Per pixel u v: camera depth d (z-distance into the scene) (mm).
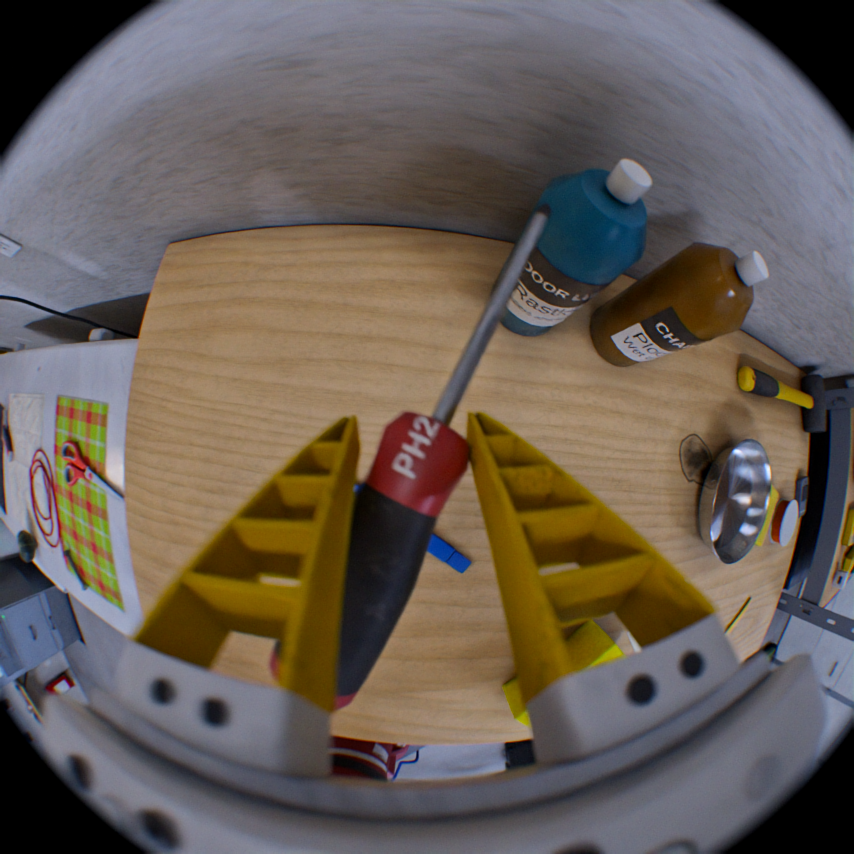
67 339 595
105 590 279
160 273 251
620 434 278
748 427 293
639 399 280
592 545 61
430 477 82
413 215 254
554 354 275
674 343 186
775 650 1182
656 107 82
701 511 266
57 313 214
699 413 286
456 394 94
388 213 252
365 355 265
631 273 280
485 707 266
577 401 276
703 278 131
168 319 252
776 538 282
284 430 260
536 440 273
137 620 284
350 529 81
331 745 323
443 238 271
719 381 290
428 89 112
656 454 281
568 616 51
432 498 83
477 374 271
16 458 256
